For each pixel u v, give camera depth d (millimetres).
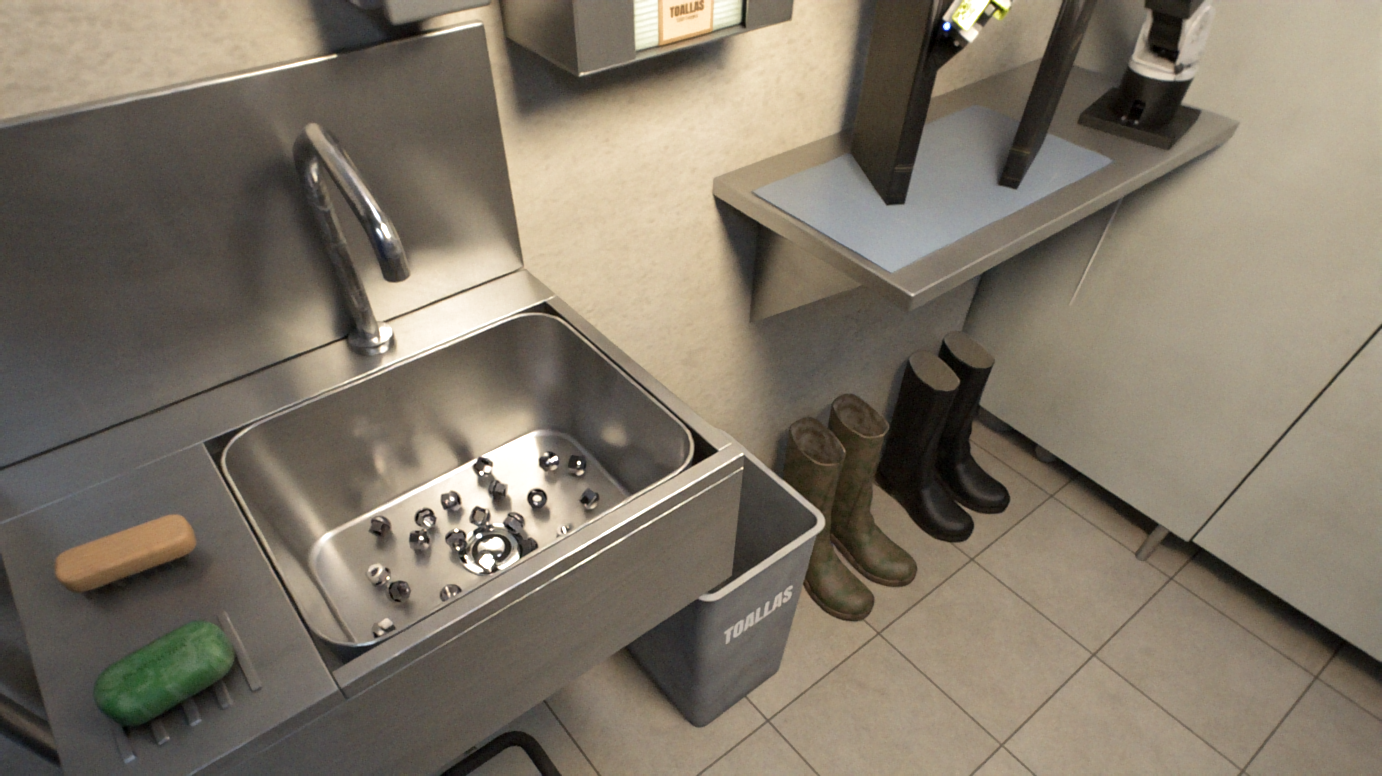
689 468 697
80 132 572
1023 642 1607
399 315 839
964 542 1780
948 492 1870
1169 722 1493
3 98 544
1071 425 1725
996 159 1065
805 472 1479
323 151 566
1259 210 1245
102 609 587
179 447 703
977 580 1710
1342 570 1413
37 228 591
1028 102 931
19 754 893
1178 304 1414
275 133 652
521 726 1467
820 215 954
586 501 866
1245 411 1412
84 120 569
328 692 546
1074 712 1504
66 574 567
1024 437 2015
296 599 598
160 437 711
